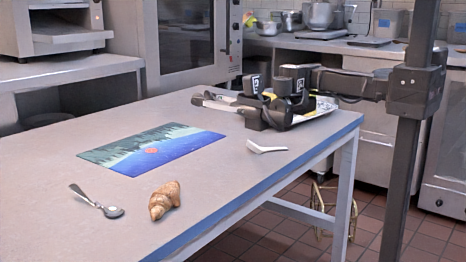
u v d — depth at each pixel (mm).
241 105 1036
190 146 1327
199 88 2107
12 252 795
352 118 1636
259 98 1016
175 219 913
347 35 2824
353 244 2080
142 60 1885
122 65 1802
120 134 1439
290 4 3243
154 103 1828
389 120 2269
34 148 1309
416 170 2247
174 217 921
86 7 1922
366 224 2258
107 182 1084
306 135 1442
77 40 1716
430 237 2144
